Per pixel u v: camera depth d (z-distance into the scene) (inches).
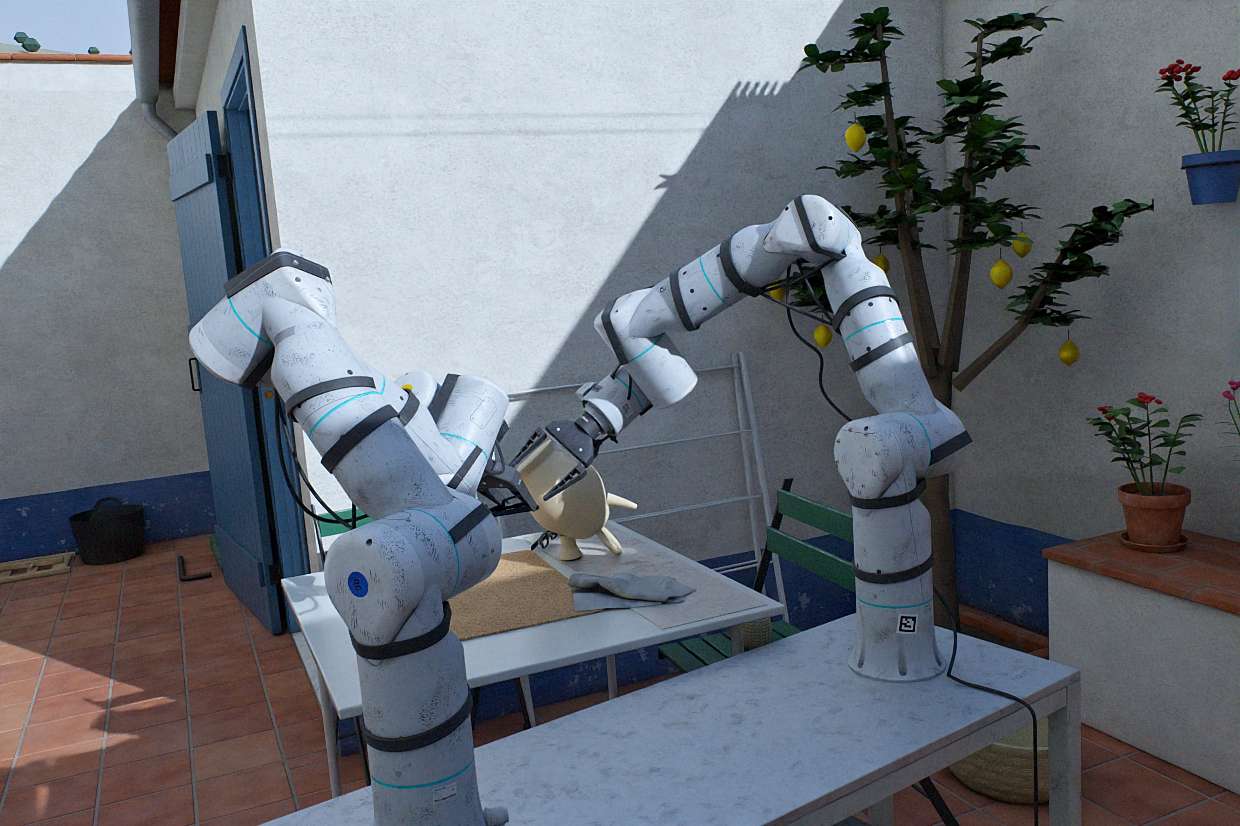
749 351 134.43
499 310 119.78
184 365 225.37
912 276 117.80
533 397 122.64
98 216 215.50
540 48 118.57
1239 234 107.10
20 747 126.28
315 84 108.82
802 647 71.93
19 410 213.18
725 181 130.37
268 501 169.92
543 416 123.42
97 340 217.82
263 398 155.18
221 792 111.11
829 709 61.94
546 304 122.11
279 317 50.83
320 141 109.62
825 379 139.89
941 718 59.74
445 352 117.63
